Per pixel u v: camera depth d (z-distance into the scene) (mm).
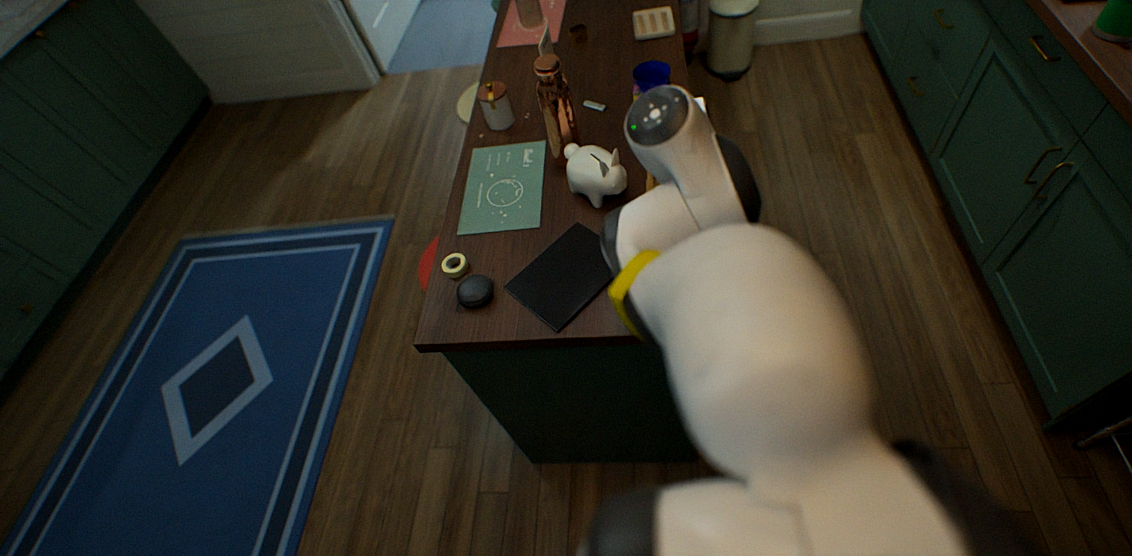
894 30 2493
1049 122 1534
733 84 2856
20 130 2370
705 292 289
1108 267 1367
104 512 1947
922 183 2295
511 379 1252
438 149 2889
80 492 2007
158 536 1867
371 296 2358
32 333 2367
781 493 241
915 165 2358
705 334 265
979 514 225
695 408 256
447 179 2738
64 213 2527
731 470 262
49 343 2469
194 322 2415
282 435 2026
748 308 260
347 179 2850
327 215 2708
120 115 2809
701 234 375
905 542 219
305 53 3161
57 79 2528
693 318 282
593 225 1191
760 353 238
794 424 234
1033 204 1618
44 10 2452
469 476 1838
